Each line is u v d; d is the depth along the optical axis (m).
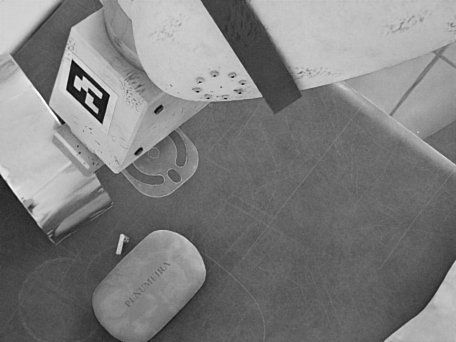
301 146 0.826
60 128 0.634
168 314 0.769
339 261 0.804
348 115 0.831
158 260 0.774
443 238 0.808
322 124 0.830
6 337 0.792
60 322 0.795
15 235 0.810
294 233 0.810
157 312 0.765
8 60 0.720
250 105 0.834
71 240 0.809
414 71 1.767
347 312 0.795
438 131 1.728
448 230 0.809
